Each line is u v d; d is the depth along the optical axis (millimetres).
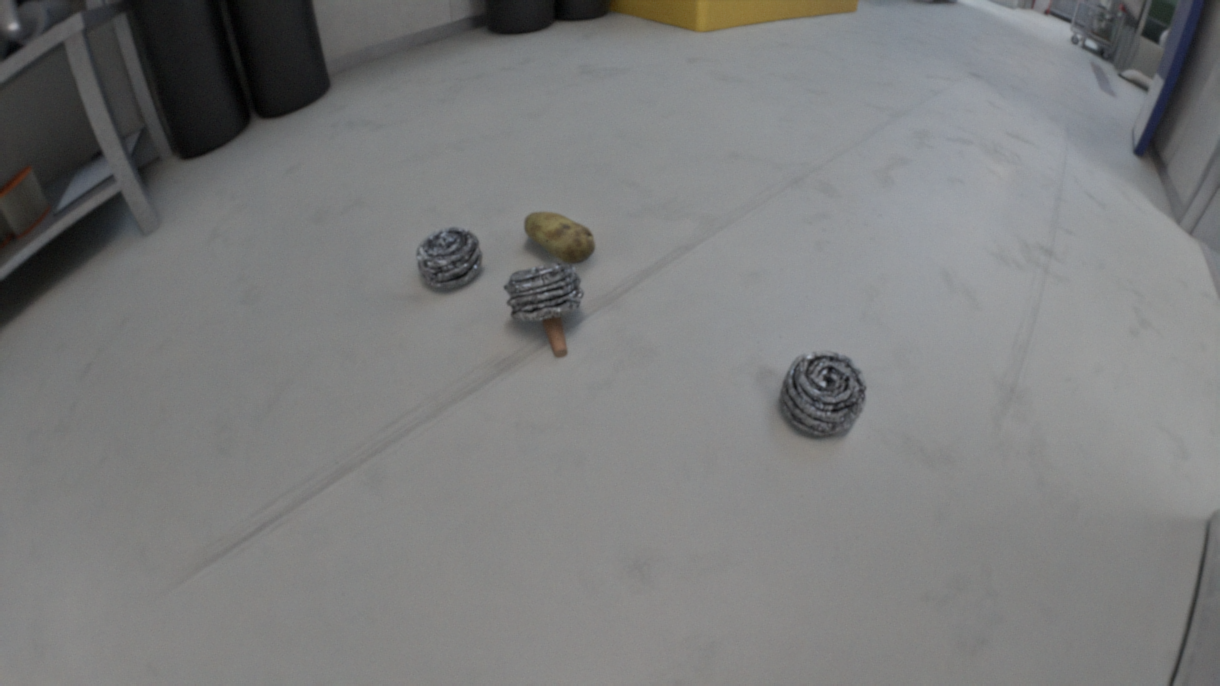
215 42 701
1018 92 1454
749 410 439
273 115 910
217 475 310
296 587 260
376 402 407
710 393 451
